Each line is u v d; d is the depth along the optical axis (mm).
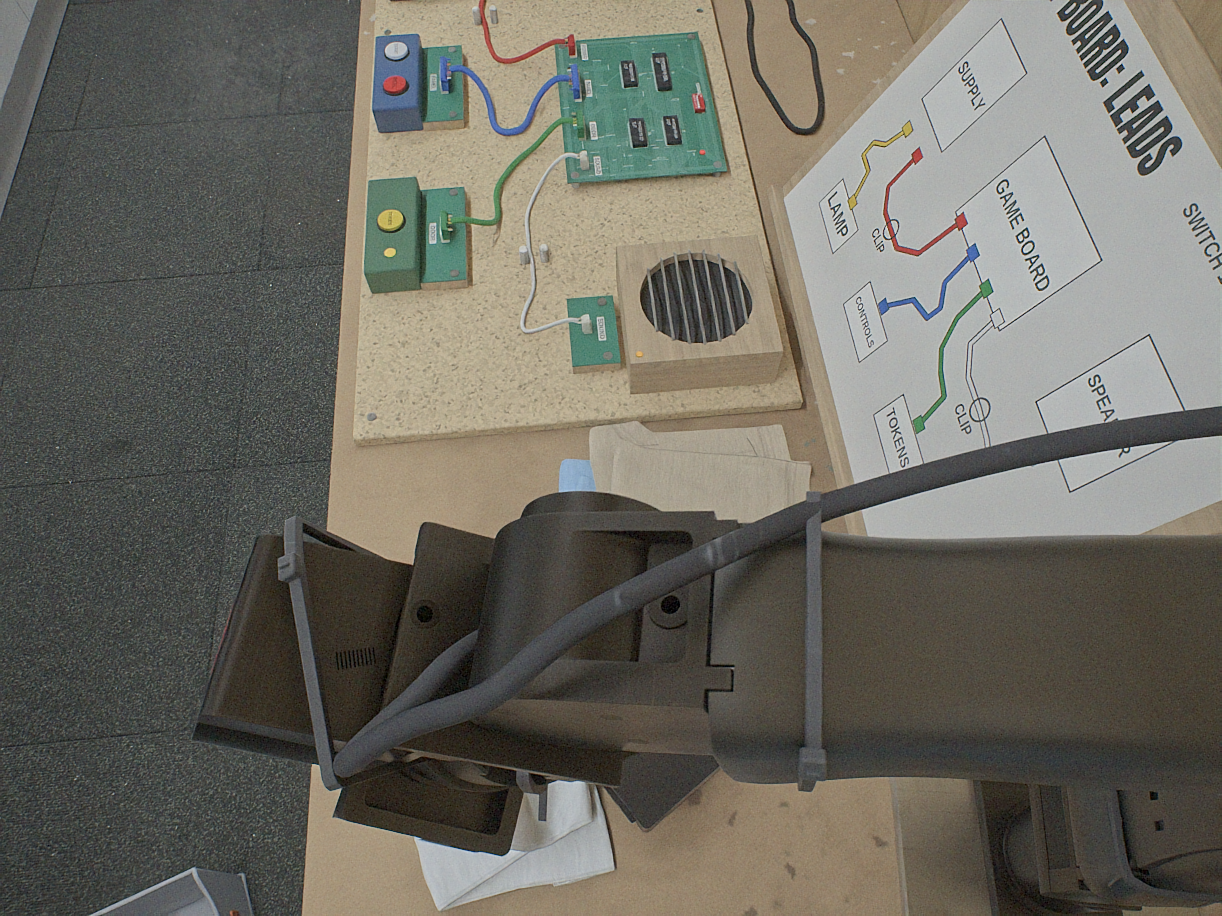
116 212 2046
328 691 254
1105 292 523
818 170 780
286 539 259
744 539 205
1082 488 516
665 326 716
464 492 693
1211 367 464
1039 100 587
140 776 1455
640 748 251
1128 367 504
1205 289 473
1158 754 180
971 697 189
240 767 1461
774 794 585
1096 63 554
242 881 1365
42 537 1660
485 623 233
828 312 738
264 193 2070
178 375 1830
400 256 753
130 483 1712
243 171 2105
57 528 1668
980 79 634
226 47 2318
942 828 565
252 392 1809
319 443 1751
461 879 546
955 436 602
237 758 1467
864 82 912
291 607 259
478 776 290
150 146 2147
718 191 825
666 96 870
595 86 877
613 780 266
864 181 725
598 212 814
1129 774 188
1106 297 522
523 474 700
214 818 1424
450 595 266
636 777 564
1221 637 182
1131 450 494
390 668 252
